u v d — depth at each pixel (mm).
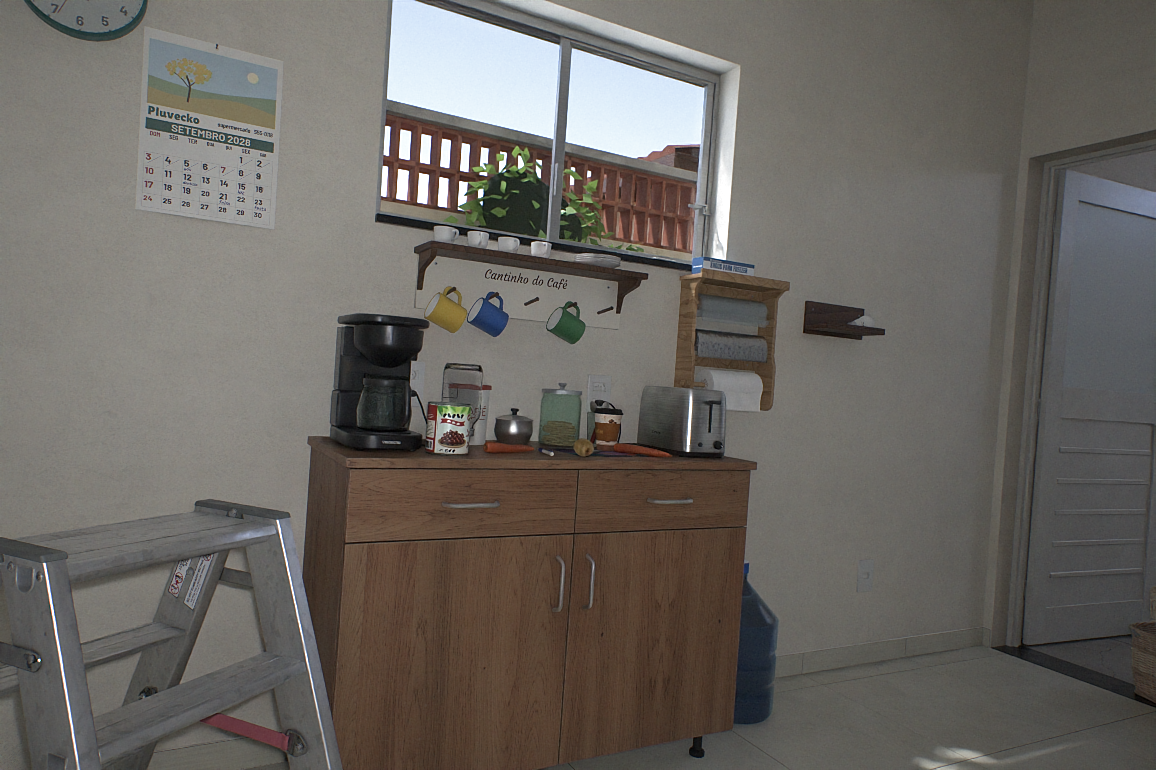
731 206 2660
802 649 2919
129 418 1831
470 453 1853
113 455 1819
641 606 1997
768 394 2675
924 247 3141
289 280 1985
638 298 2496
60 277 1755
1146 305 3707
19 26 1702
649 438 2256
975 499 3374
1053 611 3502
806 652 2918
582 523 1901
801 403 2859
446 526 1732
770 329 2684
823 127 2846
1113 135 3083
